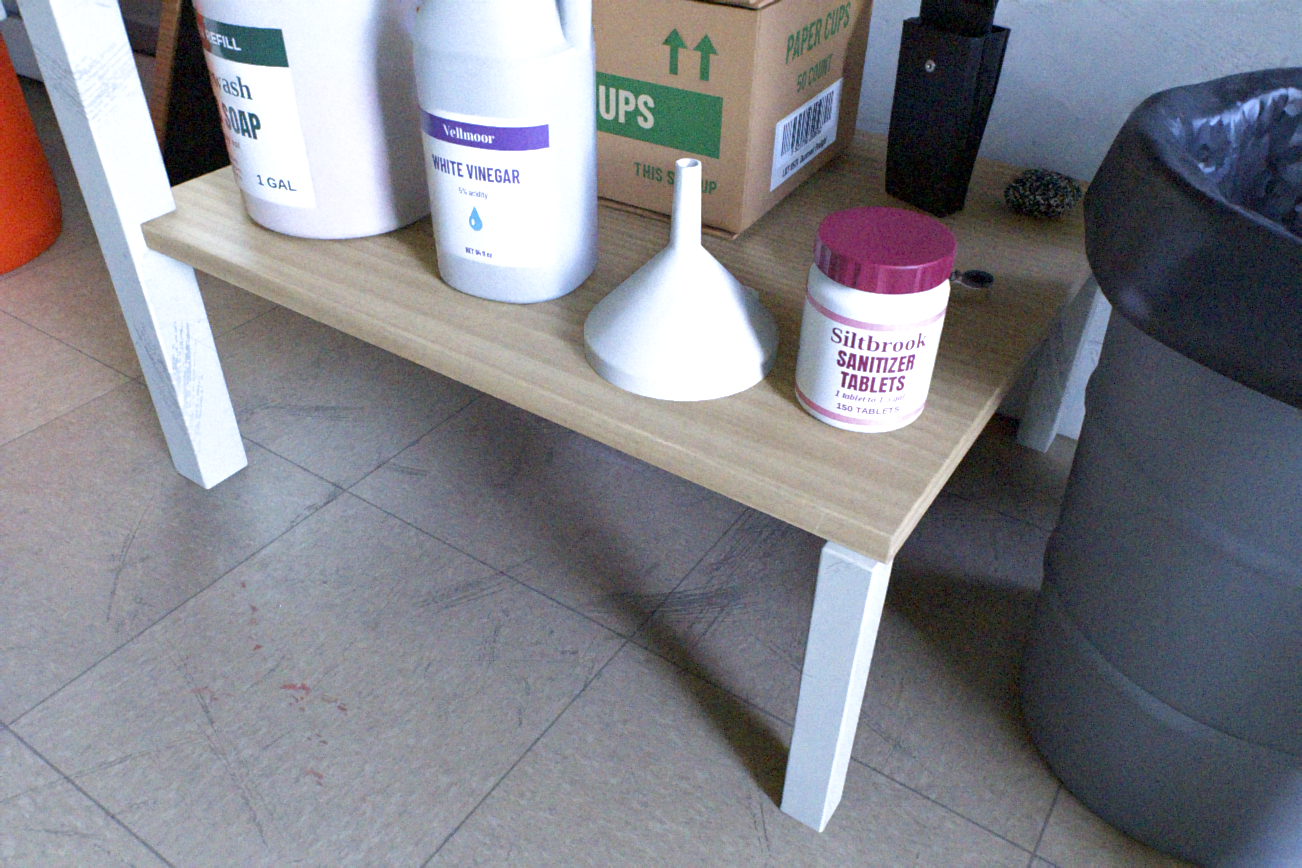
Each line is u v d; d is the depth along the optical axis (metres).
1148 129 0.502
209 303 1.164
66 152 1.509
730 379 0.585
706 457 0.545
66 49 0.676
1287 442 0.453
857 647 0.540
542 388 0.595
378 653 0.756
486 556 0.840
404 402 1.014
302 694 0.726
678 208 0.573
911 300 0.515
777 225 0.773
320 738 0.696
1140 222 0.467
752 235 0.759
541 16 0.578
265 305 1.162
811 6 0.721
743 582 0.820
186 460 0.894
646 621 0.785
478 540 0.855
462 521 0.874
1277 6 0.735
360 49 0.666
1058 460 0.953
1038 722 0.685
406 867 0.623
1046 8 0.819
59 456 0.938
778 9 0.676
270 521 0.871
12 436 0.961
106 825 0.643
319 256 0.723
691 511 0.888
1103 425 0.561
